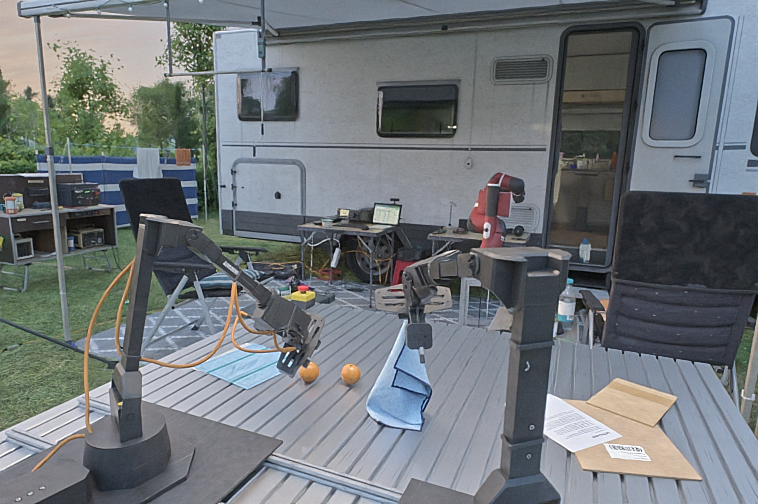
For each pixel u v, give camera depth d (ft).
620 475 3.028
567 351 4.917
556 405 3.775
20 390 8.737
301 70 16.348
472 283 10.448
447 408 3.714
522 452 1.787
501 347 4.975
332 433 3.333
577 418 3.591
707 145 12.042
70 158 22.305
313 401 3.776
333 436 3.297
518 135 14.129
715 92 11.802
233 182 18.126
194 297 9.686
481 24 13.954
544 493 1.831
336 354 4.680
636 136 12.772
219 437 3.098
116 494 2.513
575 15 13.038
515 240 12.890
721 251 6.382
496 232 10.760
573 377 4.409
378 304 3.074
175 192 10.875
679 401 3.928
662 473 2.975
